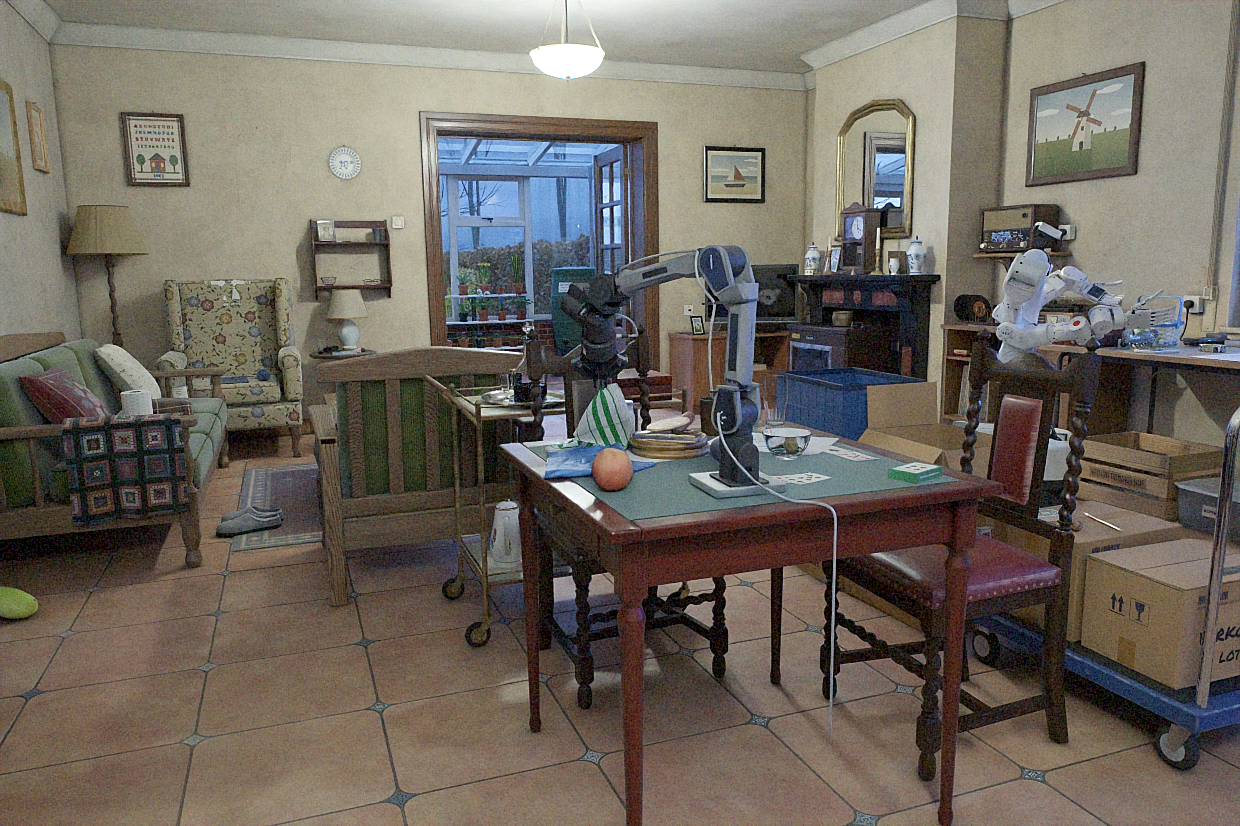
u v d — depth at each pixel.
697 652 2.693
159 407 4.263
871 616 2.948
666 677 2.532
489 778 2.045
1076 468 2.037
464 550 3.063
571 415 2.650
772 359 7.437
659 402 2.862
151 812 1.933
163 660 2.696
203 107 5.911
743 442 1.643
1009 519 2.222
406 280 6.535
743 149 7.305
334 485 3.046
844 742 2.172
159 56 5.780
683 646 2.738
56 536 4.004
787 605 3.055
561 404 2.840
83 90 5.662
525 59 6.531
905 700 2.377
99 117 5.713
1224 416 4.314
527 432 3.260
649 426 2.035
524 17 5.569
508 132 6.637
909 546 1.702
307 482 4.942
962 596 1.752
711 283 1.624
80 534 4.029
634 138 7.035
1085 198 4.965
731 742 2.180
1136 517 2.488
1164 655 2.074
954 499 1.665
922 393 3.145
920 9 5.434
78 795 2.000
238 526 3.959
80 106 5.669
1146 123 4.586
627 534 1.437
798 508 1.551
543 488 1.794
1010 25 5.374
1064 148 5.064
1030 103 5.246
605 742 2.189
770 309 7.217
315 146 6.186
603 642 2.776
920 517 1.701
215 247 6.060
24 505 3.423
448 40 6.095
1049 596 2.071
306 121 6.143
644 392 2.741
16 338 4.127
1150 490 3.982
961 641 1.771
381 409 3.120
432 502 3.263
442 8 5.351
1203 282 4.364
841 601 3.084
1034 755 2.102
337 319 6.406
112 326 5.913
